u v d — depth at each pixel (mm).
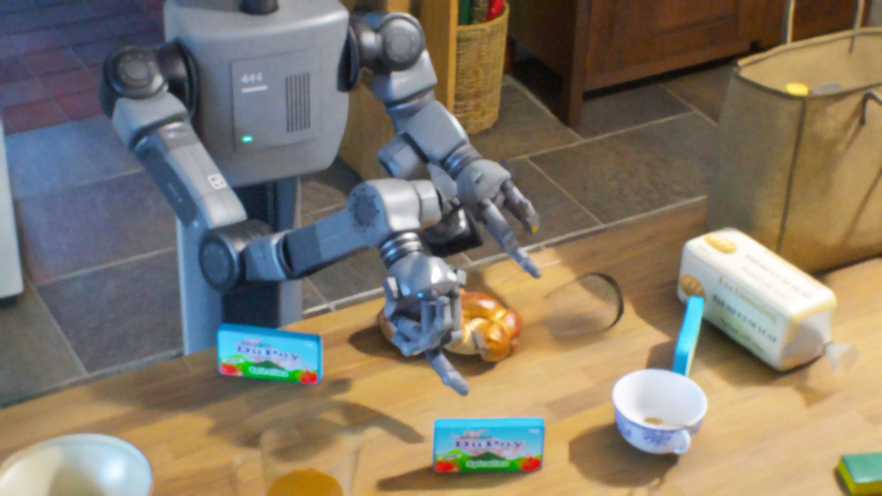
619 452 2287
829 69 2725
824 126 2501
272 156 2882
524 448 2225
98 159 4696
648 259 2700
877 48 2743
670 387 2329
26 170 4629
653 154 4839
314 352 2358
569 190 4649
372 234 2304
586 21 4786
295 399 2359
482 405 2362
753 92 2532
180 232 3182
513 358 2459
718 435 2326
